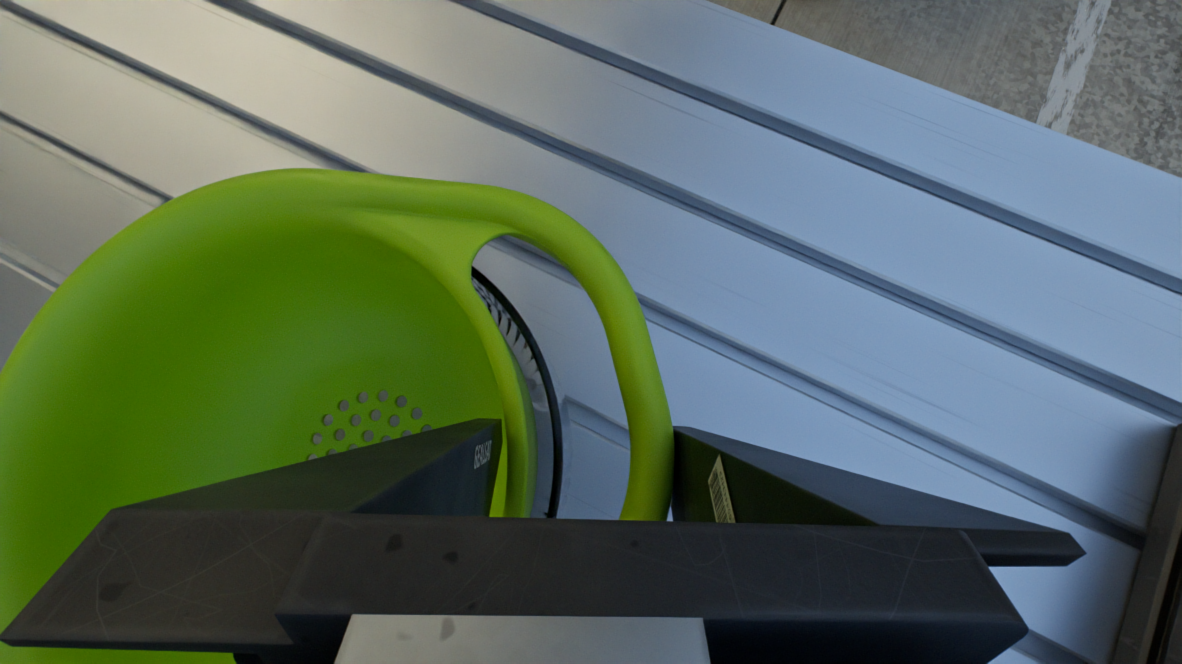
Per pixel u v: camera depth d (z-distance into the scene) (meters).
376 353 0.208
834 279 0.242
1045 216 0.244
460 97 0.274
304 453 0.201
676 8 0.278
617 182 0.257
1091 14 1.115
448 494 0.076
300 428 0.203
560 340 0.241
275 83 0.279
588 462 0.229
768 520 0.068
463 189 0.138
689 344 0.238
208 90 0.279
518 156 0.263
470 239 0.140
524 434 0.126
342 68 0.279
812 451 0.226
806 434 0.228
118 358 0.163
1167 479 0.214
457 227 0.142
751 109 0.266
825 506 0.054
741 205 0.252
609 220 0.253
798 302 0.240
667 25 0.276
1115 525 0.225
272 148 0.270
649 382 0.123
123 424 0.172
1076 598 0.209
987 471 0.232
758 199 0.252
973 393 0.228
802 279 0.243
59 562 0.148
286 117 0.274
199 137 0.273
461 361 0.202
